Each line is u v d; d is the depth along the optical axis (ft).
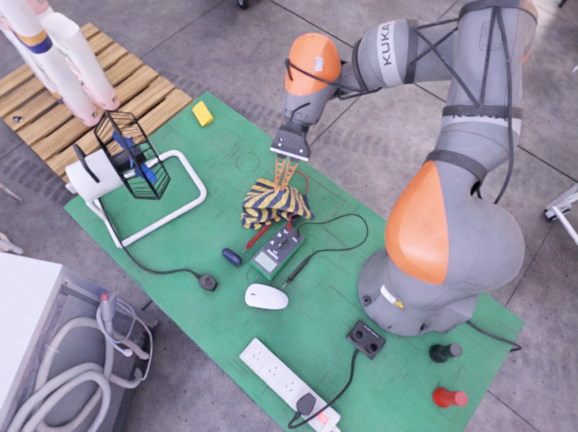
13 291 3.042
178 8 8.827
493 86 2.099
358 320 3.169
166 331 5.663
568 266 6.115
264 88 7.743
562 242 6.299
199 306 3.242
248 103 7.570
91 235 3.521
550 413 5.178
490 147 2.083
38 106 6.938
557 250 6.237
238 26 8.553
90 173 2.784
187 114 4.143
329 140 7.184
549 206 5.631
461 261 1.992
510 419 5.151
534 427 5.104
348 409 2.902
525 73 7.978
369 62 2.603
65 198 6.632
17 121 6.787
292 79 2.906
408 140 7.193
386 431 2.836
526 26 2.073
